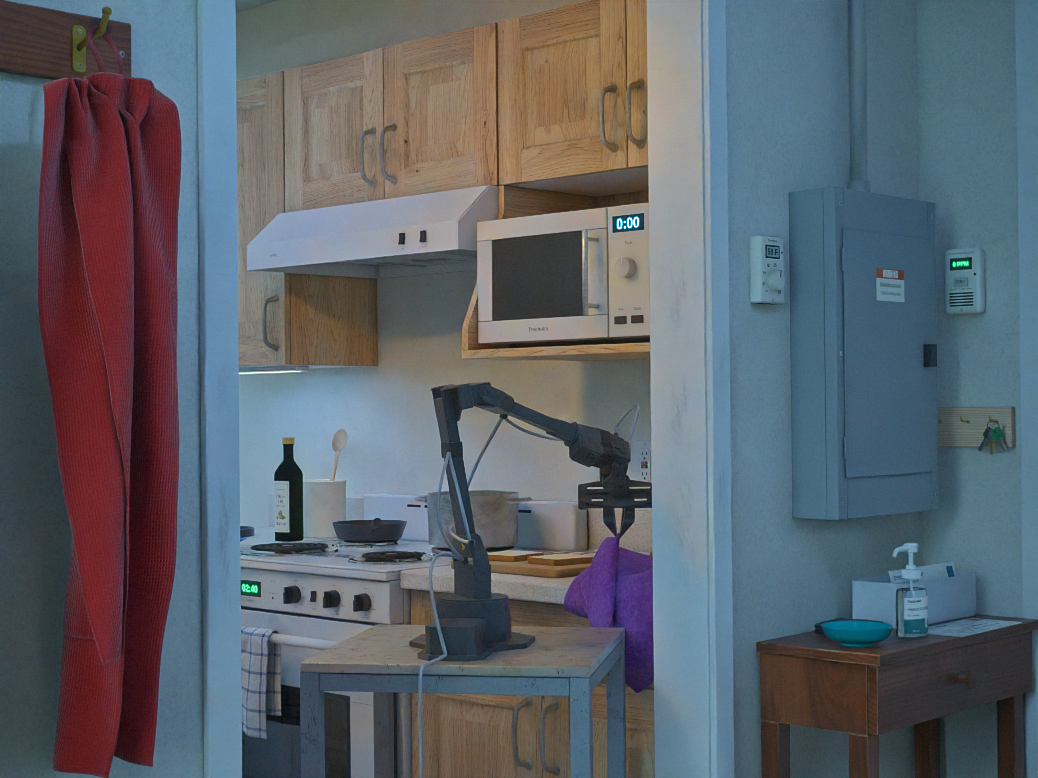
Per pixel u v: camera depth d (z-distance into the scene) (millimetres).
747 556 2971
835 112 3199
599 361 4008
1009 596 3285
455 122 3887
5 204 1921
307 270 4358
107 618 1860
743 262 2974
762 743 2964
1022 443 3252
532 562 3482
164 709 2070
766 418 3019
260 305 4389
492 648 2780
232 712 2130
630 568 3163
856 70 3169
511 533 3944
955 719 3365
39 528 1947
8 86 1926
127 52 2022
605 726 3211
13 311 1927
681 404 2921
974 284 3303
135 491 1970
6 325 1920
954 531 3367
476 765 3440
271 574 3808
